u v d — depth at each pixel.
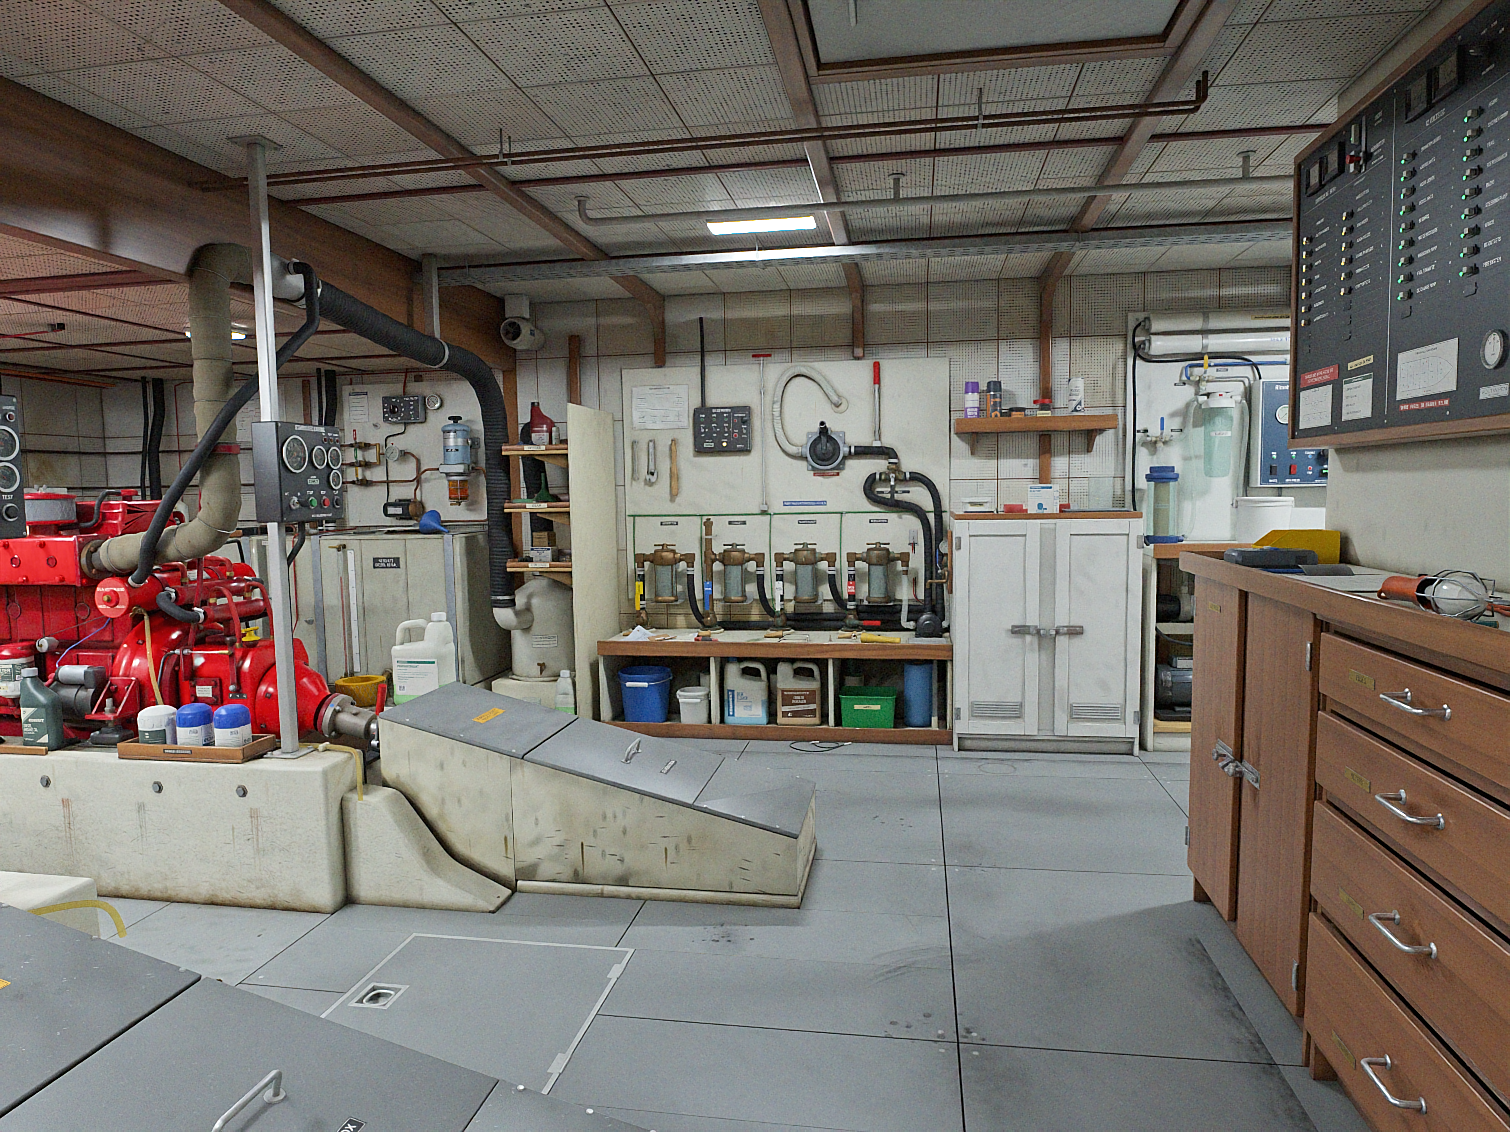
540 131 2.349
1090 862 2.652
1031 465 4.187
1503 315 1.416
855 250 3.312
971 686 3.737
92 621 2.771
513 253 3.553
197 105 2.135
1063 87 2.134
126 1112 1.092
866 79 2.045
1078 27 1.847
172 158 2.419
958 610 3.714
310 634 4.267
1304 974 1.685
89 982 1.287
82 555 2.607
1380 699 1.388
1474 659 1.090
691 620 4.508
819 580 4.375
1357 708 1.461
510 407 4.568
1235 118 2.323
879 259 3.405
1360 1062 1.357
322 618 4.245
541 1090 1.678
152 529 2.516
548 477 4.564
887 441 4.267
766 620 4.448
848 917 2.343
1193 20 1.792
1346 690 1.500
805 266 3.852
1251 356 3.978
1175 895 2.426
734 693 4.110
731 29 1.840
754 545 4.411
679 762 2.707
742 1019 1.898
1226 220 3.245
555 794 2.485
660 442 4.441
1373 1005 1.402
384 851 2.433
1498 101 1.419
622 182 2.755
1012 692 3.713
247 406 4.792
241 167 2.550
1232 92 2.165
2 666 2.660
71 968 1.305
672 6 1.747
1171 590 4.135
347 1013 1.936
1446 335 1.573
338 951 2.203
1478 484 1.648
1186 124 2.361
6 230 2.001
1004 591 3.684
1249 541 3.652
